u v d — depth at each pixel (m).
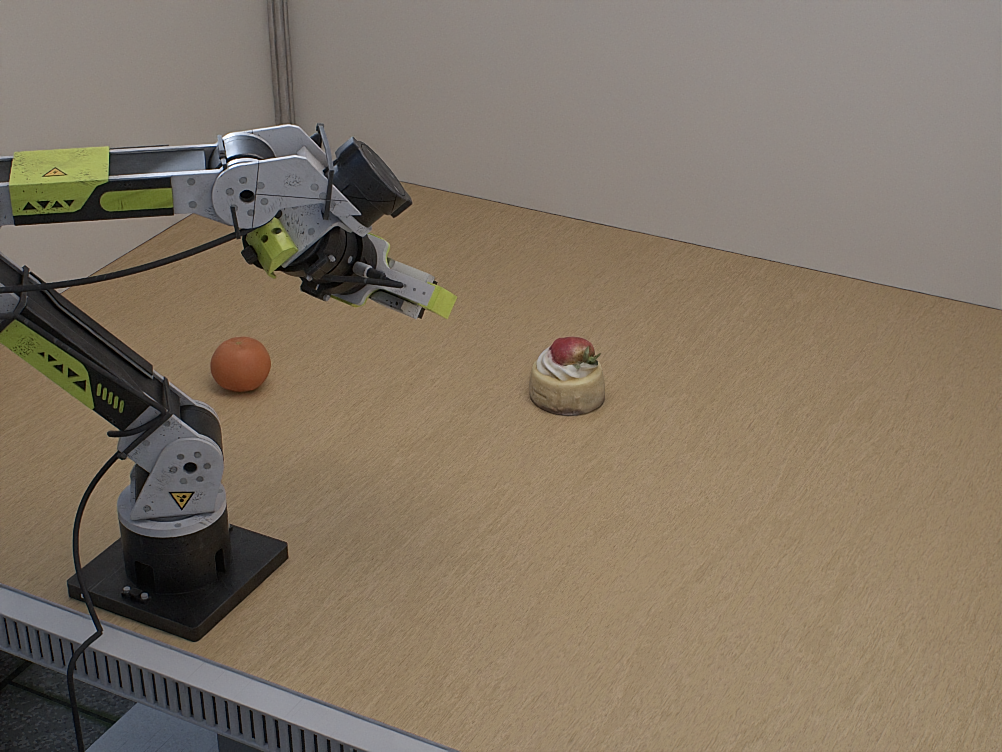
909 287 2.038
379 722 1.385
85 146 2.020
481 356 1.905
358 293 1.475
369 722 1.387
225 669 1.446
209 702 1.429
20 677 2.771
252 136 1.391
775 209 2.076
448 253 2.132
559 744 1.360
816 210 2.051
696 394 1.831
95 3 1.978
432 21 2.190
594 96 2.126
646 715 1.389
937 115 1.928
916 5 1.884
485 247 2.147
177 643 1.471
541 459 1.721
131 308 2.008
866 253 2.045
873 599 1.520
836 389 1.839
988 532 1.609
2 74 1.871
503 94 2.188
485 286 2.053
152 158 1.370
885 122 1.961
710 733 1.370
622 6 2.054
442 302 1.455
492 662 1.447
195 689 1.429
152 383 1.466
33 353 1.384
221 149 1.363
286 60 2.318
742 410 1.802
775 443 1.746
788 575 1.552
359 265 1.434
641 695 1.410
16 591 1.541
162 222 2.185
